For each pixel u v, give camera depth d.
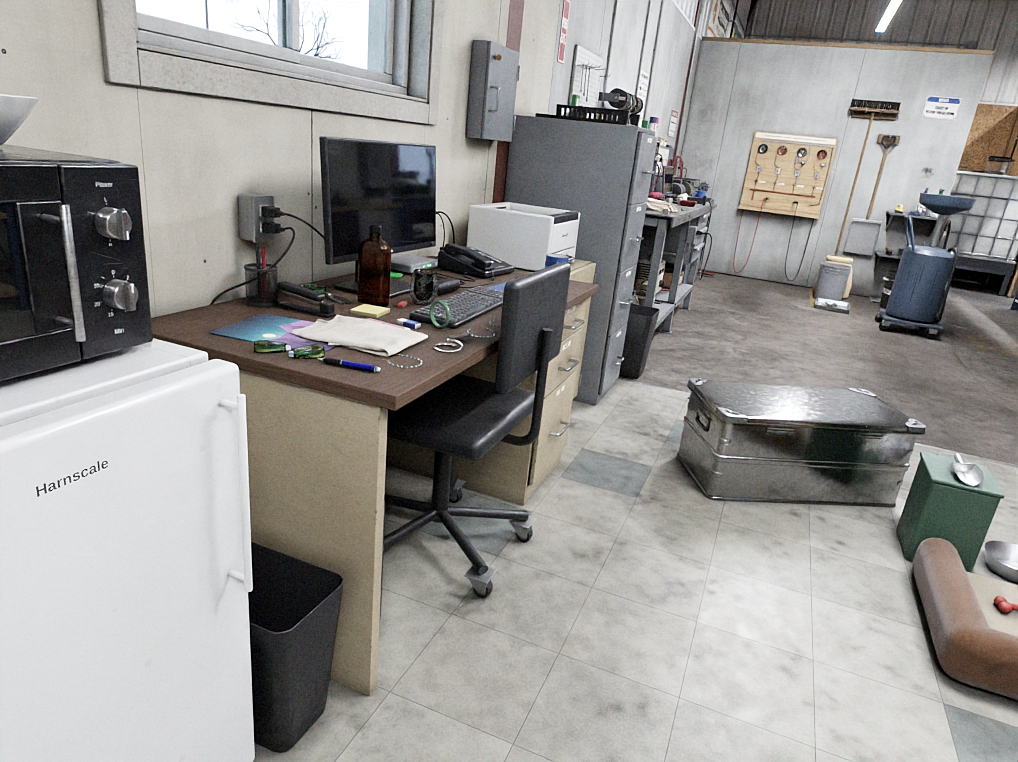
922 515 2.220
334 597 1.333
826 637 1.857
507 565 2.020
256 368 1.341
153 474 0.902
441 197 2.675
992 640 1.676
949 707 1.654
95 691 0.892
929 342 5.522
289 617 1.455
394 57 2.368
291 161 1.846
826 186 7.188
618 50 4.481
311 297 1.678
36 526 0.763
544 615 1.823
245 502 1.024
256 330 1.510
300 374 1.302
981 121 9.960
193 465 0.966
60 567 0.803
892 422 2.540
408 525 1.955
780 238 7.501
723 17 8.208
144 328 0.984
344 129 2.026
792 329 5.455
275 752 1.346
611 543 2.193
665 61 5.859
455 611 1.801
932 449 3.273
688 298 5.729
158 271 1.527
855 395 2.810
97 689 0.894
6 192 0.772
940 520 2.199
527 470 2.316
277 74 1.725
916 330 5.933
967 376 4.631
